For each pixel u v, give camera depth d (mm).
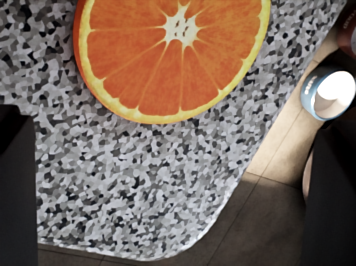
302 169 1724
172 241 300
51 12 222
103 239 280
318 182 90
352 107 1701
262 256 1816
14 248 86
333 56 1585
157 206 286
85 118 248
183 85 254
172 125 269
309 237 94
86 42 227
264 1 253
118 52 234
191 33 245
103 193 269
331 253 81
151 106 252
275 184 1703
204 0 241
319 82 1541
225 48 255
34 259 99
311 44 283
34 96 234
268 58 275
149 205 283
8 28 218
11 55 223
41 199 256
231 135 286
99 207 271
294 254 1878
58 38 228
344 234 75
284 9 267
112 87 240
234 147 290
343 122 90
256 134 293
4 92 228
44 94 236
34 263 99
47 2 220
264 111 288
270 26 268
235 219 1696
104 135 256
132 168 270
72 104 243
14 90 229
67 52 232
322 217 87
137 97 247
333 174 82
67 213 265
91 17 223
